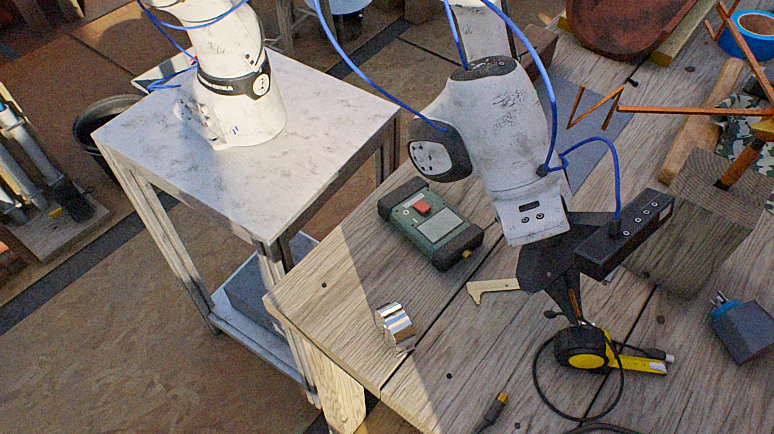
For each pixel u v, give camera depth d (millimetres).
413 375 694
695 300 760
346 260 806
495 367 700
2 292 1743
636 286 774
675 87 1052
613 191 887
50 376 1566
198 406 1506
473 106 545
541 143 559
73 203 1836
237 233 906
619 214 530
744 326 681
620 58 1095
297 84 1086
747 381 687
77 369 1578
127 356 1601
